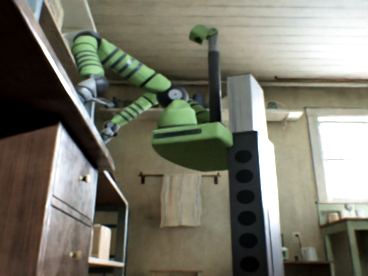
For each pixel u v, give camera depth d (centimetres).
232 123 173.6
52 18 175.5
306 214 391.9
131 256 372.4
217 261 372.1
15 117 76.8
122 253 222.1
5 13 46.0
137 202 393.3
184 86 448.3
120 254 221.9
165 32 352.6
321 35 356.8
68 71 221.6
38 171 72.6
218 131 156.4
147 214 388.7
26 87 64.3
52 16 174.4
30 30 49.3
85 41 153.0
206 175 376.8
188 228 384.0
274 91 448.0
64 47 198.1
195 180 374.2
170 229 383.3
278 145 421.3
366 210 393.1
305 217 390.7
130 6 318.3
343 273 370.1
